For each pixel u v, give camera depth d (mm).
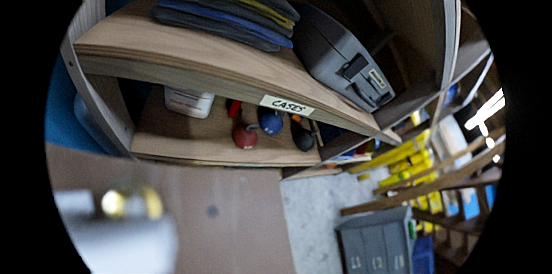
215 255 83
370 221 1005
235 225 106
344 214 1326
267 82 207
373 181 2222
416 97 383
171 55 131
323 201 1325
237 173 133
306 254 921
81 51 58
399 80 897
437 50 180
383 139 654
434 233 786
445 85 266
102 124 175
